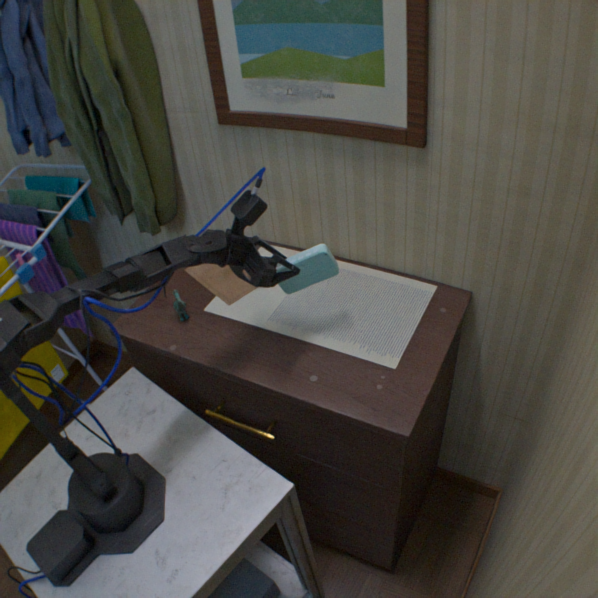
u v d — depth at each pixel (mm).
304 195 1096
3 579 1502
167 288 1158
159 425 995
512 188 867
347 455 1038
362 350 997
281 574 1378
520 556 598
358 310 1067
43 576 786
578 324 810
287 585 1357
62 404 716
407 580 1493
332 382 953
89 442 977
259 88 910
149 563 813
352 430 959
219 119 995
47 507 883
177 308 1047
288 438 1097
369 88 824
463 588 1421
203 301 1118
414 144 867
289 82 874
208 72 932
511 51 670
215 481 911
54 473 932
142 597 774
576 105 688
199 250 760
